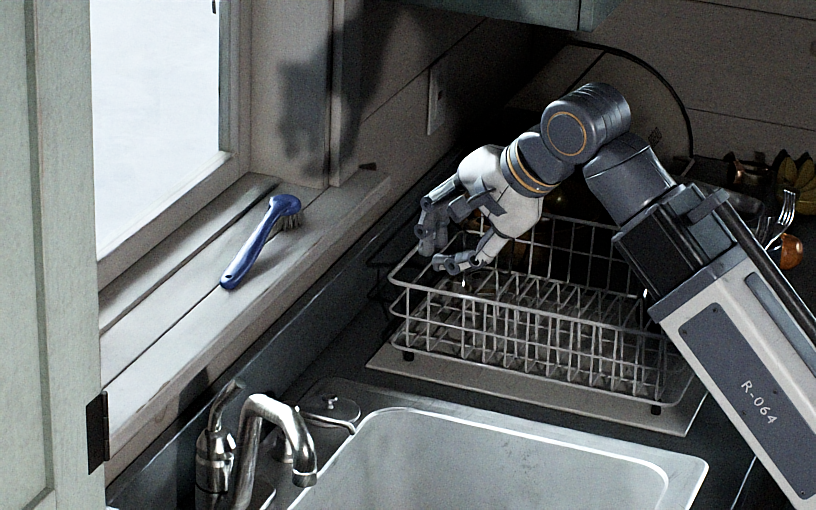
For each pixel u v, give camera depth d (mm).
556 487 2524
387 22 2752
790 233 3131
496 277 2736
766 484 2878
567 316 2541
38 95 1240
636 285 2933
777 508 3085
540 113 3068
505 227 1878
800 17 3269
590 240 3073
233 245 2469
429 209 1934
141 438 2246
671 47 3374
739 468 2463
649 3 3357
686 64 3376
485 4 2582
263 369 2505
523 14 2568
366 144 2770
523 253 2924
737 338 1730
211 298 2332
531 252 2867
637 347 2522
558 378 2646
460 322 2786
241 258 2391
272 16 2566
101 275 2310
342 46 2560
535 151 1812
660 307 1766
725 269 1734
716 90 3375
